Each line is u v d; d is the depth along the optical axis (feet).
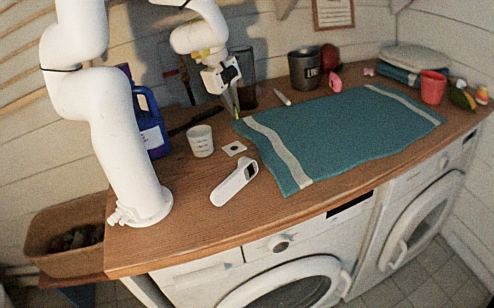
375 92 2.823
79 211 3.655
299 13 3.305
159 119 2.212
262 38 3.338
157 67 3.100
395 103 2.536
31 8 2.116
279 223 1.561
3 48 2.165
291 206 1.635
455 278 2.973
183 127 2.717
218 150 2.304
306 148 2.110
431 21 3.051
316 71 2.987
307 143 2.167
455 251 3.417
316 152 2.044
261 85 3.464
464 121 2.044
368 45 3.879
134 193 1.556
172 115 3.077
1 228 3.239
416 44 3.579
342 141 2.111
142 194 1.587
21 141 2.840
